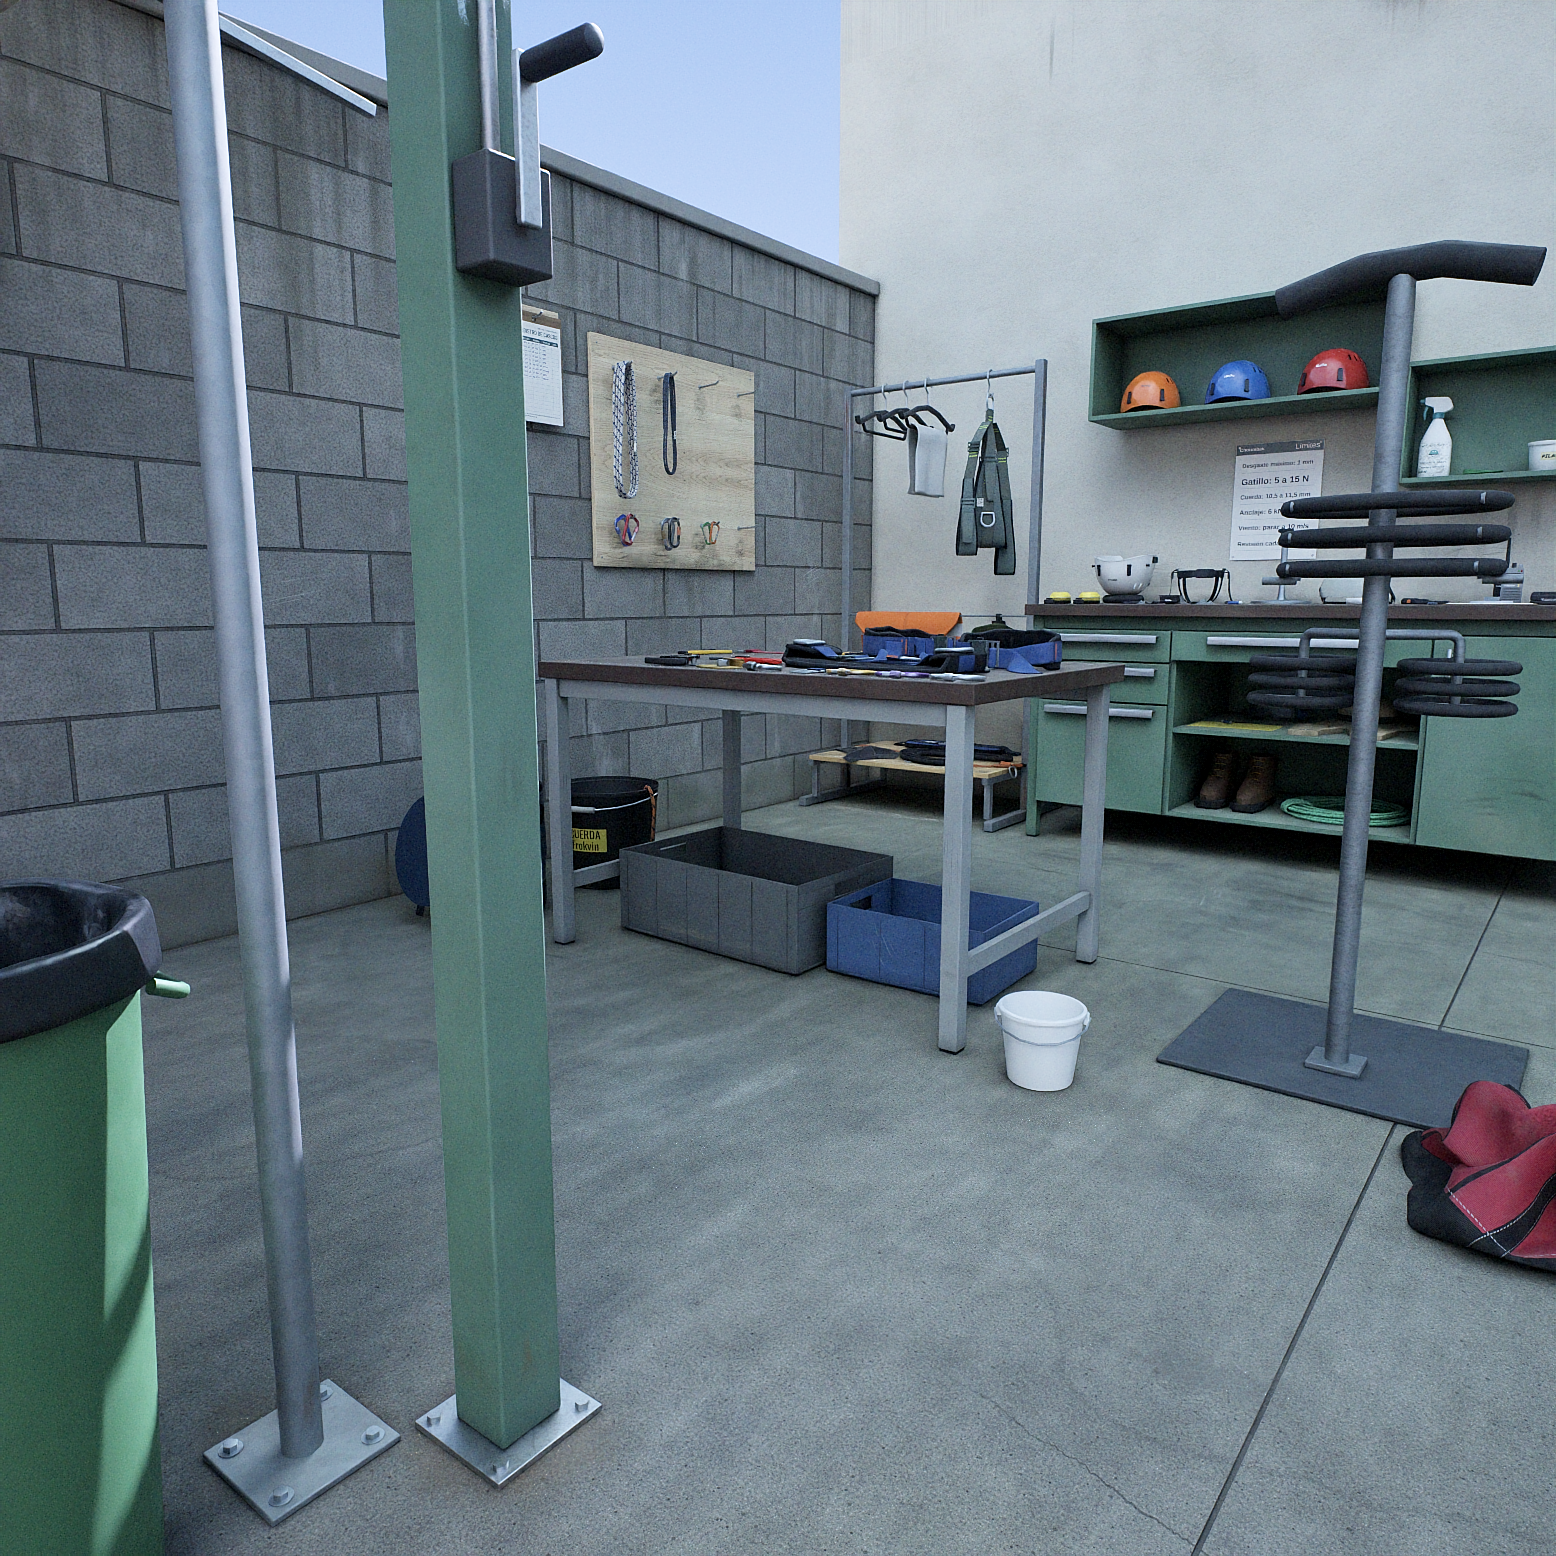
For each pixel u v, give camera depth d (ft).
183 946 9.206
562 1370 4.163
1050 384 14.784
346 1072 6.774
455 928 3.516
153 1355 3.114
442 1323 4.433
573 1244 4.972
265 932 3.422
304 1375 3.676
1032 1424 3.889
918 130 15.478
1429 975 8.486
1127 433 14.246
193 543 8.956
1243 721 12.774
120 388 8.423
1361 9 12.118
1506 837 10.359
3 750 8.045
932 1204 5.297
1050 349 14.724
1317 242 12.660
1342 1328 4.397
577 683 8.766
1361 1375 4.132
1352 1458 3.734
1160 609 12.007
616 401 12.114
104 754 8.583
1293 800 12.127
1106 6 13.739
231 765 3.332
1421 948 9.136
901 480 16.347
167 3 3.002
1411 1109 6.186
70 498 8.228
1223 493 13.625
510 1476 3.634
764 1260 4.851
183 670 8.990
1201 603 12.044
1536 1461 3.720
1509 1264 4.817
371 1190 5.426
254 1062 3.484
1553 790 10.090
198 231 3.087
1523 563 11.860
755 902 8.610
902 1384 4.087
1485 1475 3.661
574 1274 4.752
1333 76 12.358
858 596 16.643
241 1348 4.286
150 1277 3.094
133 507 8.576
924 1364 4.193
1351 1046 7.052
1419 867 11.863
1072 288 14.442
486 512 3.308
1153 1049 7.106
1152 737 12.278
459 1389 3.850
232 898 9.495
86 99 8.060
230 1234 5.053
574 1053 7.052
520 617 3.447
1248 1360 4.213
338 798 10.192
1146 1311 4.503
